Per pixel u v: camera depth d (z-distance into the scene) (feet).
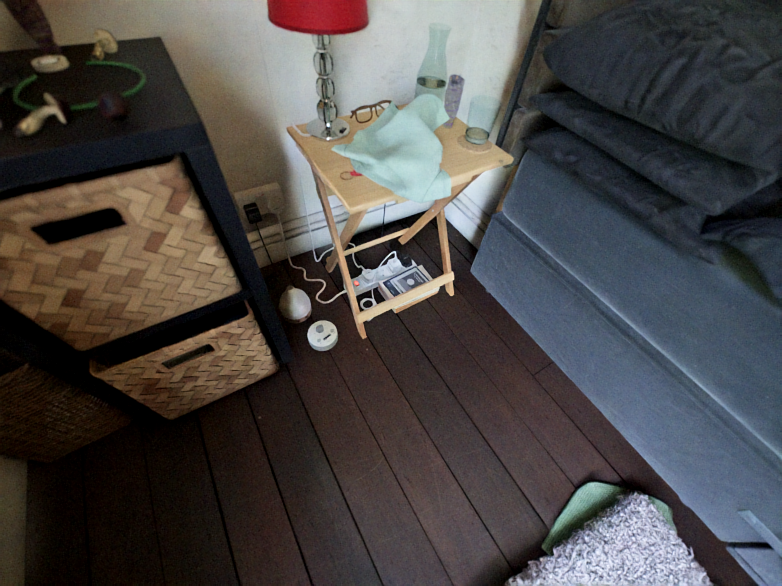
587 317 2.816
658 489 2.949
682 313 2.162
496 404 3.323
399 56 3.211
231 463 2.818
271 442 2.945
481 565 2.522
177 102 1.536
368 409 3.193
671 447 2.582
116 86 1.593
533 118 2.679
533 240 3.065
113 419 2.763
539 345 3.487
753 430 2.064
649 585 2.406
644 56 1.620
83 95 1.514
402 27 3.027
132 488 2.647
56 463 2.705
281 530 2.561
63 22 1.945
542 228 2.888
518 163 3.036
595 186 2.190
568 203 2.579
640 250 2.243
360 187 2.268
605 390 2.944
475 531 2.655
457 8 3.167
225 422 3.018
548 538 2.647
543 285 3.112
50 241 2.203
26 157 1.210
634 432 2.838
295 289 3.479
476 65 3.579
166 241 1.776
